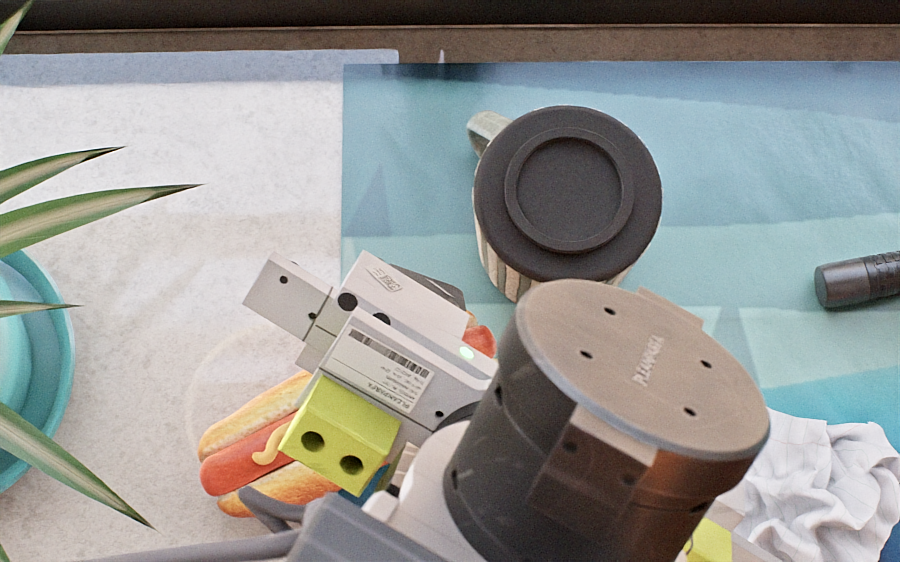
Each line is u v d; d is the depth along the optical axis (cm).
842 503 61.8
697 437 26.6
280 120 68.3
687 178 67.3
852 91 68.3
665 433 26.3
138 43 69.4
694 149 67.6
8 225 46.2
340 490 63.9
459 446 30.1
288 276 42.3
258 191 67.5
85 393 65.2
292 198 67.4
